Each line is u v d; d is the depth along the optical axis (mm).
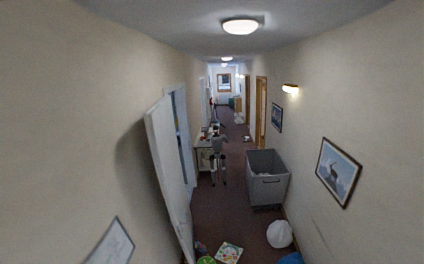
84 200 541
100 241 574
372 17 725
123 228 766
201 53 2951
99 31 649
